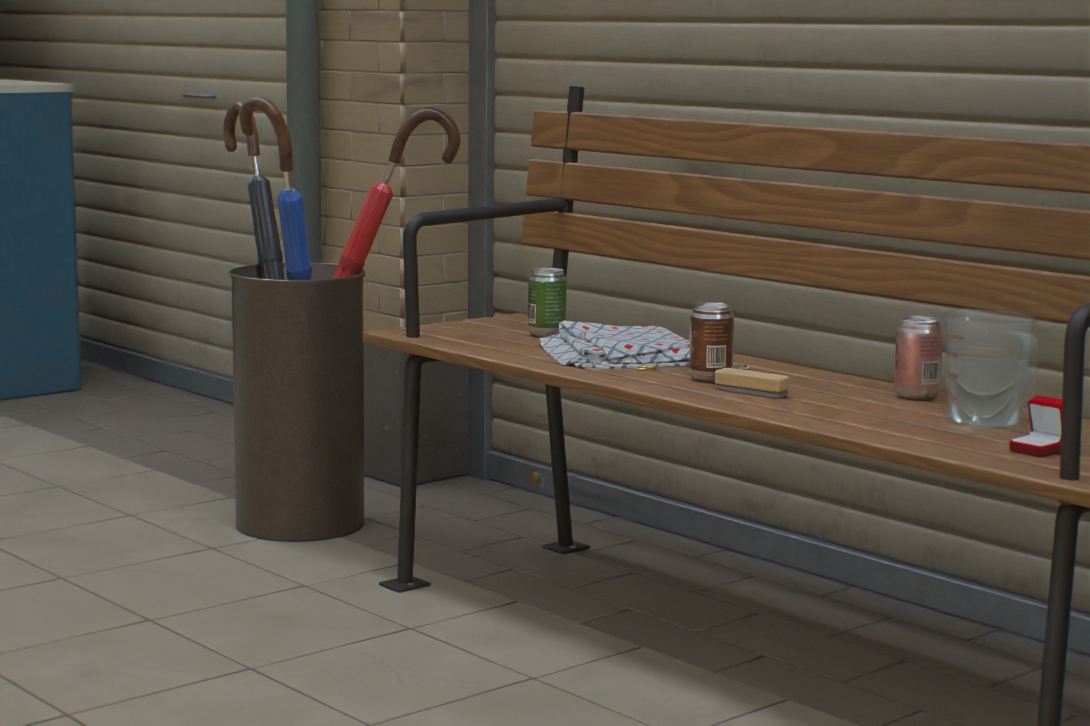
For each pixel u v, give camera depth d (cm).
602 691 279.5
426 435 401.9
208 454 428.3
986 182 273.3
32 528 365.0
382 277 397.6
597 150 334.7
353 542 357.5
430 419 402.0
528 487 397.3
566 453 389.0
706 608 319.6
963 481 313.8
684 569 342.3
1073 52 289.4
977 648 300.9
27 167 481.2
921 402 272.4
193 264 493.3
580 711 271.2
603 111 369.6
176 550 350.9
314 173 404.9
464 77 395.7
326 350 352.5
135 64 504.5
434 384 401.4
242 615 313.2
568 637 303.7
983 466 233.2
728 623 311.8
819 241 332.1
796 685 283.0
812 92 329.1
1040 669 291.5
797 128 300.1
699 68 349.2
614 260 372.3
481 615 314.5
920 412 266.7
